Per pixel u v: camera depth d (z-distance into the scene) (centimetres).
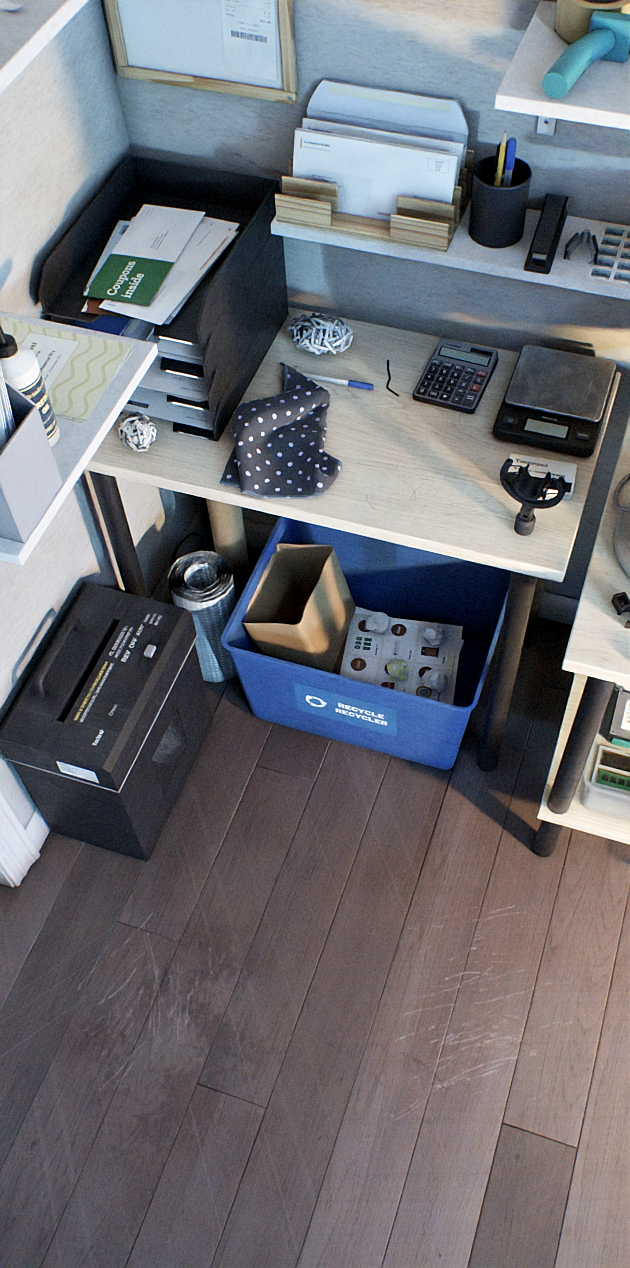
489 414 176.6
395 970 200.0
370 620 228.6
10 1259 175.2
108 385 141.6
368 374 182.5
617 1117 185.1
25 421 120.0
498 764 223.5
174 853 213.9
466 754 224.9
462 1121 185.3
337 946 202.8
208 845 214.8
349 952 202.1
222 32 156.8
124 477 173.1
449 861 211.8
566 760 179.7
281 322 189.0
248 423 169.8
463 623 237.3
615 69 130.4
